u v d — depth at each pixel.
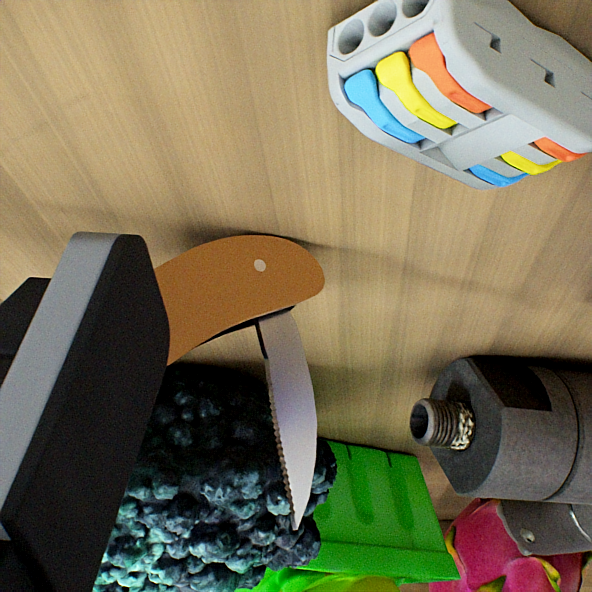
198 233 0.198
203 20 0.131
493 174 0.143
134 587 0.273
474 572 0.507
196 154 0.166
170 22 0.132
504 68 0.123
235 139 0.162
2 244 0.201
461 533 0.528
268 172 0.173
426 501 0.425
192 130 0.159
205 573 0.275
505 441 0.268
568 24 0.135
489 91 0.122
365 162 0.171
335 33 0.130
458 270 0.222
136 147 0.163
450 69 0.120
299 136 0.161
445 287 0.233
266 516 0.271
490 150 0.138
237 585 0.281
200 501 0.257
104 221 0.191
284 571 0.374
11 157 0.166
